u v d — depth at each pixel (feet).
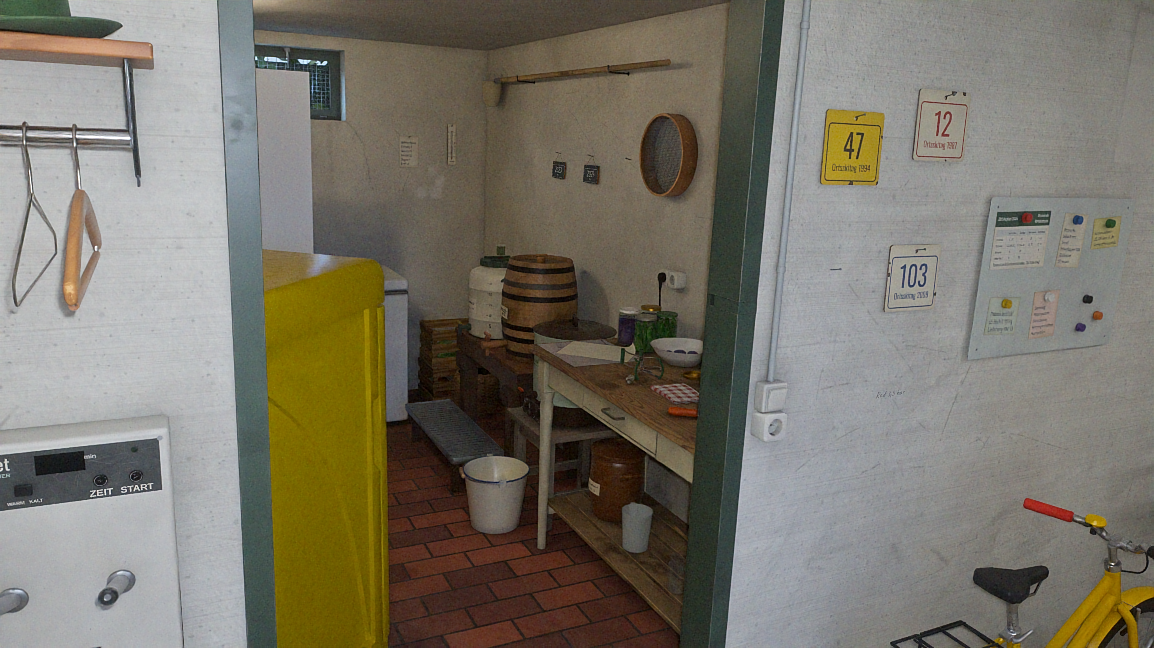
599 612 9.825
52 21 3.083
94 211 4.037
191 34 4.060
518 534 11.647
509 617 9.641
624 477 10.320
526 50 15.296
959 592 7.793
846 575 7.036
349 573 7.999
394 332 15.176
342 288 7.153
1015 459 7.741
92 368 4.177
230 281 4.352
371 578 8.280
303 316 6.628
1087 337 7.769
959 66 6.370
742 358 5.988
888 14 5.955
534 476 13.646
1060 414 7.905
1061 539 8.363
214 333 4.398
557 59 14.145
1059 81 6.907
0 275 3.922
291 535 6.972
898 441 6.968
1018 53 6.624
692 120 10.680
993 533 7.833
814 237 6.090
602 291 13.154
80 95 3.912
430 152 17.000
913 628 7.599
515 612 9.747
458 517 12.078
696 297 10.823
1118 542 7.108
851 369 6.545
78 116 3.926
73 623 4.152
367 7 11.652
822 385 6.442
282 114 9.522
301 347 6.735
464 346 14.831
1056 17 6.729
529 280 12.694
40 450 3.924
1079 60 6.962
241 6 4.101
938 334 6.907
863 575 7.133
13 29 3.097
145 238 4.159
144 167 4.091
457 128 17.143
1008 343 7.275
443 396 16.921
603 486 10.471
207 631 4.718
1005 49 6.550
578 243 13.821
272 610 4.828
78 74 3.891
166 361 4.323
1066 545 8.426
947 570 7.640
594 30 12.906
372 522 8.133
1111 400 8.234
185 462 4.471
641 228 11.971
